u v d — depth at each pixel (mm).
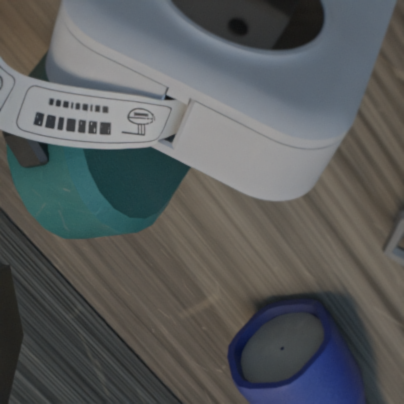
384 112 349
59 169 346
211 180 417
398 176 369
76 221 361
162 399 550
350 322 446
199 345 512
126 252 479
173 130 225
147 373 546
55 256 507
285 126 207
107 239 478
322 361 412
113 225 360
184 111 220
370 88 344
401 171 366
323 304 445
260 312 452
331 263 422
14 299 117
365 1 238
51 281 509
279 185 221
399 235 366
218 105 208
